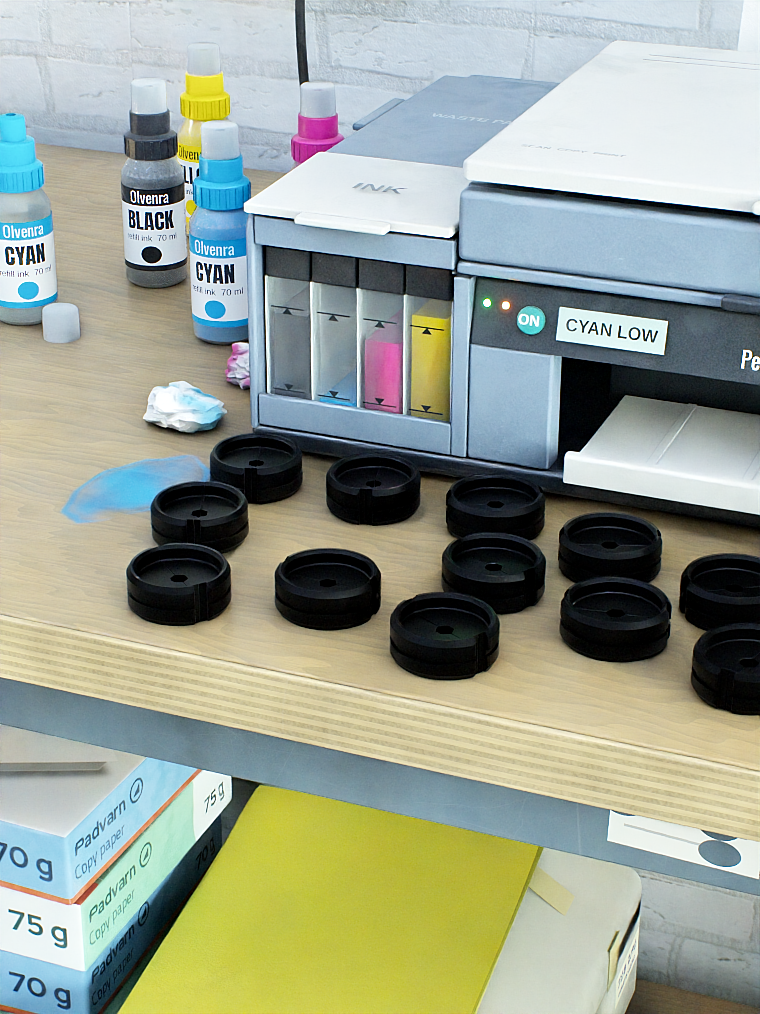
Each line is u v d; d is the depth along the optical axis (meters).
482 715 0.816
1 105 1.565
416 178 1.018
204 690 0.861
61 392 1.113
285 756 0.906
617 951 1.440
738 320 0.925
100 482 1.008
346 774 0.898
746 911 1.601
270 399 1.025
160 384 1.123
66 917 1.303
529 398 0.972
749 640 0.845
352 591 0.871
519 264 0.947
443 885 1.408
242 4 1.459
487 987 1.332
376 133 1.096
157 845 1.386
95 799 1.306
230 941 1.355
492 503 0.964
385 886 1.408
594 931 1.421
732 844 0.838
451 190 1.001
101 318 1.215
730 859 0.842
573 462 0.960
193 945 1.351
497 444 0.988
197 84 1.305
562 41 1.383
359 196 0.994
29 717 0.953
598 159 0.936
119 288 1.262
